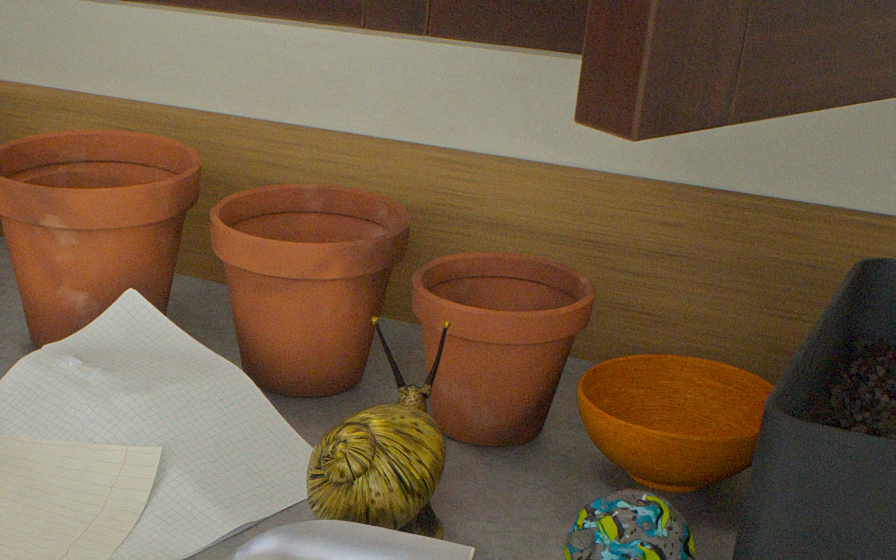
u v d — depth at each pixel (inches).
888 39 26.89
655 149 39.85
